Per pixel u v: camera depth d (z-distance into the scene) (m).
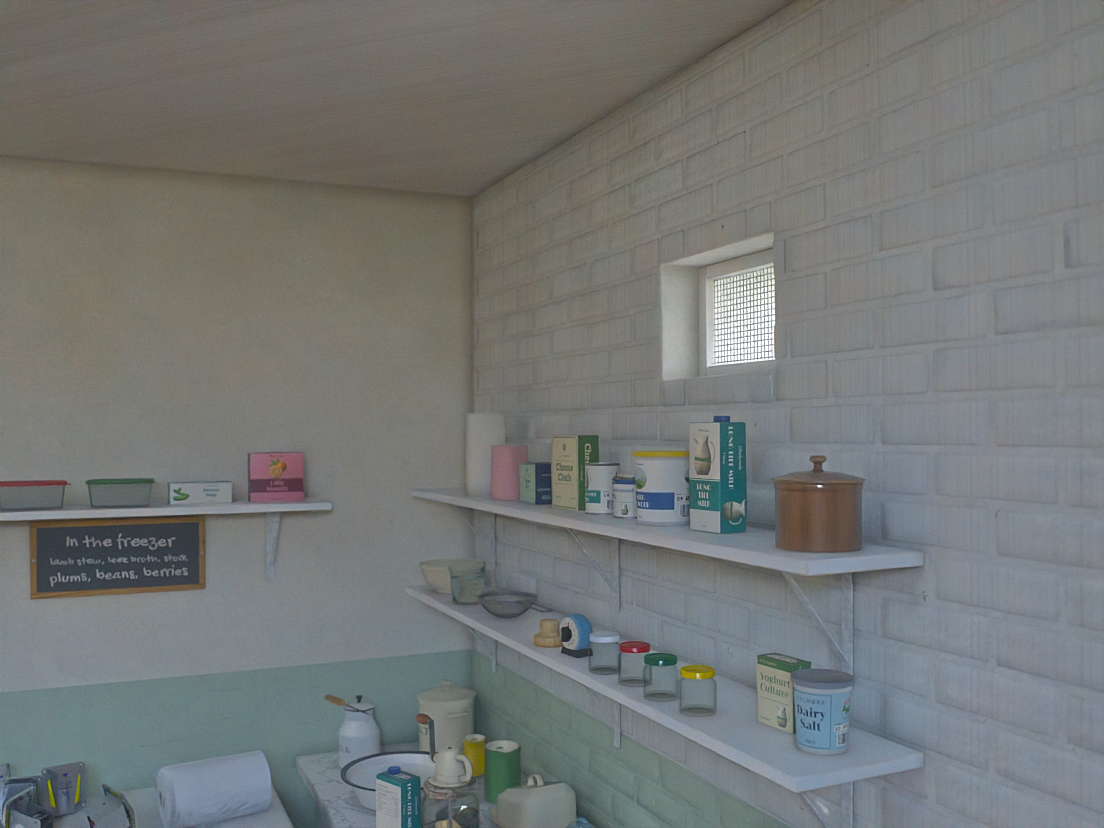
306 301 3.064
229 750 2.948
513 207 2.965
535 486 2.460
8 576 2.714
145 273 2.873
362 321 3.135
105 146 2.643
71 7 1.763
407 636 3.180
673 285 2.208
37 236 2.756
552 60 2.059
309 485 3.060
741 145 1.913
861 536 1.510
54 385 2.770
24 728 2.722
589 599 2.502
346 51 1.999
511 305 2.971
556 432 2.681
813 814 1.613
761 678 1.649
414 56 2.030
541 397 2.770
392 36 1.924
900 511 1.534
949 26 1.442
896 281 1.542
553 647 2.235
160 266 2.890
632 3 1.780
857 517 1.496
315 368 3.073
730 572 1.947
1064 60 1.265
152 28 1.866
